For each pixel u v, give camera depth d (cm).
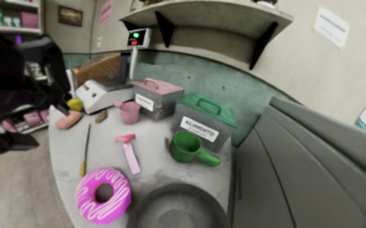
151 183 15.5
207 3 17.0
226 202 14.1
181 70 49.1
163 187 11.5
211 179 19.6
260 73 32.1
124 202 8.7
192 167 22.1
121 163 16.9
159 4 21.3
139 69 61.7
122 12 47.4
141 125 31.3
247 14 15.4
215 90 45.4
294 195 6.3
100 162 14.5
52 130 12.4
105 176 10.8
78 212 5.0
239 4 13.1
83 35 72.7
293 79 24.4
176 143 26.7
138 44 39.4
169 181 17.1
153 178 16.7
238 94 40.8
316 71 16.4
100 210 6.0
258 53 24.4
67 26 44.9
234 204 19.7
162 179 17.1
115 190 9.7
